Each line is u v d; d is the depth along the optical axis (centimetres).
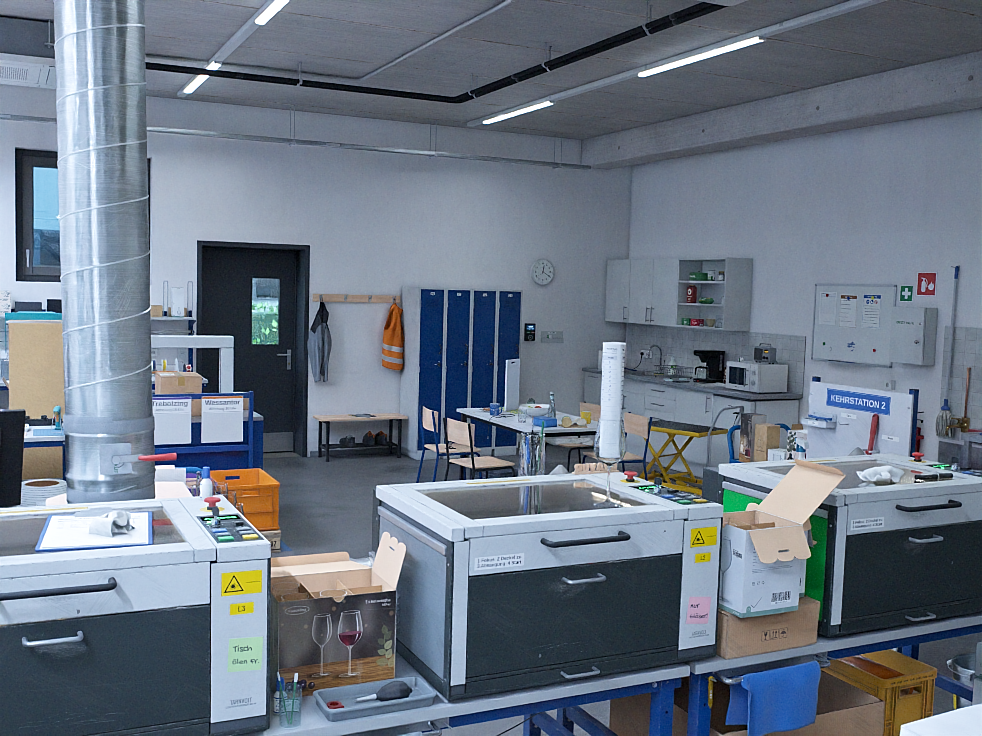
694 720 274.6
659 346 1147.0
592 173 1187.1
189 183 991.7
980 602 316.1
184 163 988.1
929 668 354.2
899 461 348.1
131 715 206.4
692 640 267.6
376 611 246.9
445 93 916.1
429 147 1096.7
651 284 1118.5
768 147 995.1
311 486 912.6
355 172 1063.4
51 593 193.2
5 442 322.6
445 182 1108.1
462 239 1122.5
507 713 247.9
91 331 264.2
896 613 300.1
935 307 818.5
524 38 705.1
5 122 917.2
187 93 923.7
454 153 1076.6
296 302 1077.2
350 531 751.7
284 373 1080.3
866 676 346.8
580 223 1185.6
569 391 1198.0
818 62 749.7
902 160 847.0
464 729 421.0
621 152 1101.1
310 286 1052.7
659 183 1160.1
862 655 382.0
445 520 241.8
